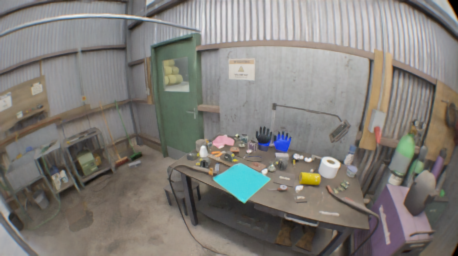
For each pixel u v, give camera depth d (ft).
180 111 7.582
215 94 6.346
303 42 3.692
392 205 1.801
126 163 8.602
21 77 2.640
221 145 4.863
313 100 4.116
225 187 3.182
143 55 7.962
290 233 3.768
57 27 3.688
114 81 8.402
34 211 3.014
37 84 3.618
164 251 3.871
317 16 3.345
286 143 4.120
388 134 3.228
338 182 3.019
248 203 5.102
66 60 5.076
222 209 4.869
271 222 4.255
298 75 4.106
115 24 7.030
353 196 2.492
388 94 2.676
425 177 1.094
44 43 3.363
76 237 3.236
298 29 3.876
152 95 7.981
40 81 3.750
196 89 6.282
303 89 4.171
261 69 4.633
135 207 5.513
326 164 3.219
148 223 4.865
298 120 4.568
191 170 3.754
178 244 4.202
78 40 5.301
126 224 4.609
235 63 5.001
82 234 3.491
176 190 5.359
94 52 6.555
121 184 6.753
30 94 3.332
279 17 3.978
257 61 4.601
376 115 2.906
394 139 3.085
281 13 3.891
